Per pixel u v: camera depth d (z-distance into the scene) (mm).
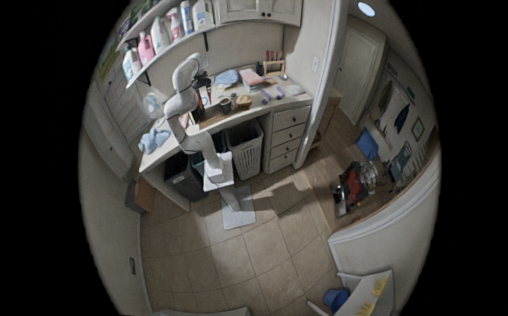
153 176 677
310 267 957
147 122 735
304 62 774
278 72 1095
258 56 961
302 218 1248
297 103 820
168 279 757
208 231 1173
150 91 599
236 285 892
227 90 895
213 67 859
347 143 1855
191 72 294
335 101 1037
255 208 1326
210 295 792
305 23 526
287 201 1360
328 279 838
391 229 259
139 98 522
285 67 1062
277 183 1479
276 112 811
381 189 1292
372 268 367
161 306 460
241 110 724
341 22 281
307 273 927
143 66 319
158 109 710
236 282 910
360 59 1216
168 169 946
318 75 694
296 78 970
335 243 918
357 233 606
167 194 857
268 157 1190
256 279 935
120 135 477
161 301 513
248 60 958
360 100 1711
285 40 852
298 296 801
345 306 320
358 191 847
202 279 879
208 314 615
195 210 1287
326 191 1396
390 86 830
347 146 1814
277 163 1325
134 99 483
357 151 1761
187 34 407
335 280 807
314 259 997
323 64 586
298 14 481
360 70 1367
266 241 1141
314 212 1272
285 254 1062
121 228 498
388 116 1238
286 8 438
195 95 340
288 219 1253
